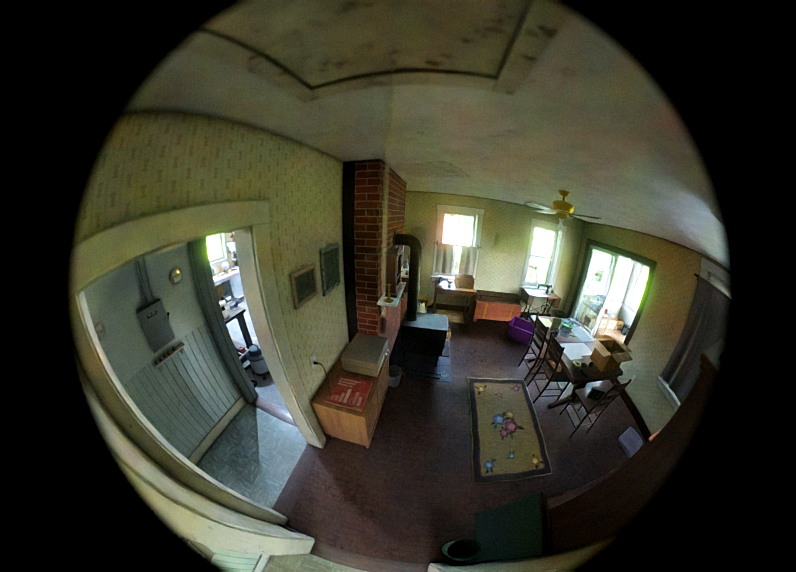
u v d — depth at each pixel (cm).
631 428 95.3
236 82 22.9
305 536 55.9
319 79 36.1
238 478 89.0
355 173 154.6
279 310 102.1
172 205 33.5
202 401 116.1
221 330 148.0
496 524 62.9
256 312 93.6
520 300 414.9
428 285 443.4
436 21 14.0
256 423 157.7
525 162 103.9
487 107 51.2
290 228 105.5
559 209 150.4
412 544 66.1
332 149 114.8
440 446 162.5
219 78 16.7
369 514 93.2
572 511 26.9
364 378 167.6
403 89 47.0
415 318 275.3
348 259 185.0
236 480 85.8
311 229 127.5
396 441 168.7
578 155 61.9
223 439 121.4
